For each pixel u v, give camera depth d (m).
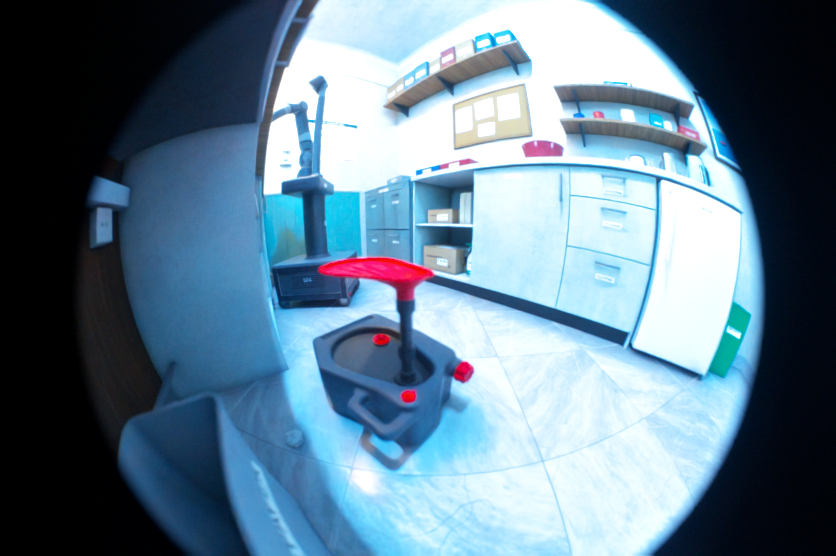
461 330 0.968
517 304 1.186
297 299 1.165
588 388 0.520
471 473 0.339
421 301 1.332
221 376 0.465
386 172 2.273
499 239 1.127
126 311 0.156
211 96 0.098
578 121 0.693
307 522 0.185
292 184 0.931
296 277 1.121
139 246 0.186
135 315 0.199
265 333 0.569
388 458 0.382
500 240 1.124
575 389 0.532
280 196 1.569
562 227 0.831
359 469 0.347
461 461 0.371
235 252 0.447
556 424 0.424
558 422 0.428
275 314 1.109
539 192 0.866
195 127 0.142
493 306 1.246
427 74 1.268
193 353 0.384
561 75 0.664
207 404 0.154
